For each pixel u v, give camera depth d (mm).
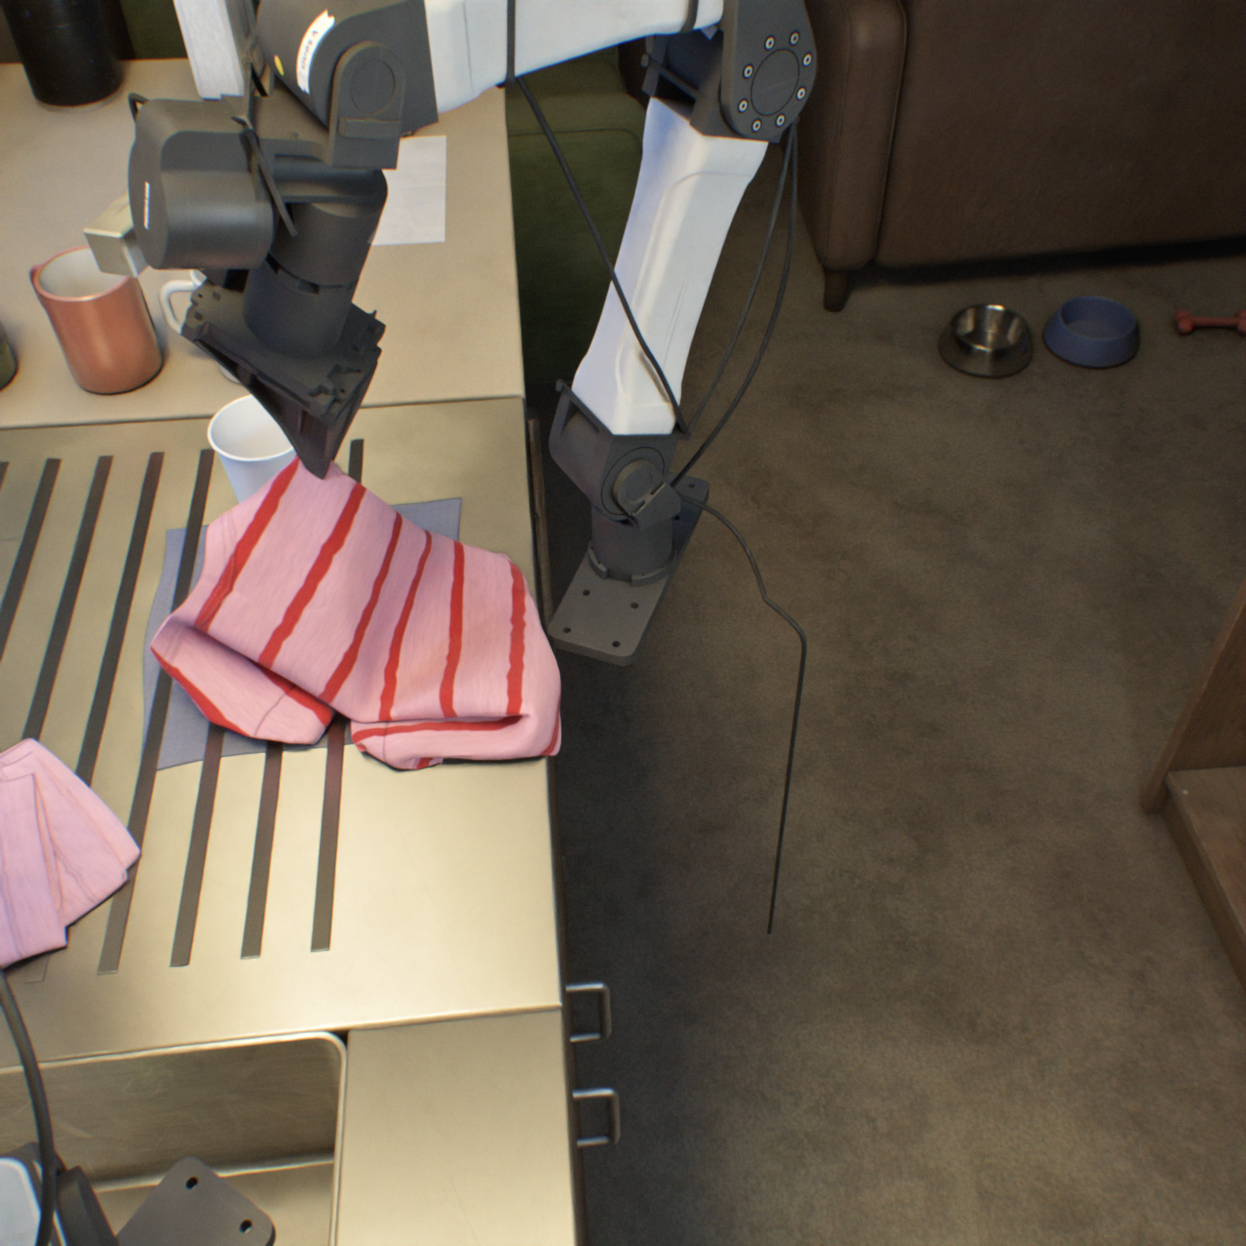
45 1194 407
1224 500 2391
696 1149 1632
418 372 1191
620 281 846
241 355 734
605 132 2146
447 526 1053
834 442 2526
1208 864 1782
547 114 2144
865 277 2893
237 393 1174
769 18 725
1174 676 2122
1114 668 2135
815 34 2546
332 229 667
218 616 870
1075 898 1857
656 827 1946
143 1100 802
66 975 798
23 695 945
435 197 1390
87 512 1070
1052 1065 1698
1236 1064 1698
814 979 1779
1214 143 2574
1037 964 1790
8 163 1441
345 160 638
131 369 1162
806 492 2433
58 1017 780
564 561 2324
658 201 806
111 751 909
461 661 917
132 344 1150
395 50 628
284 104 666
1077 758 2017
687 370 2687
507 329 1233
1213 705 1775
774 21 728
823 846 1919
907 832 1933
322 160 643
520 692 885
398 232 1346
